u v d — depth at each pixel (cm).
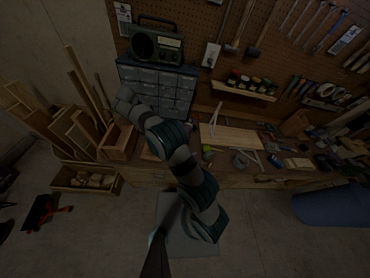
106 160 63.7
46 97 97.2
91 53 71.0
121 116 87.7
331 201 116.8
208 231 32.6
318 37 61.0
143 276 12.5
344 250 130.5
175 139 26.9
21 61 72.2
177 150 27.4
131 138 65.6
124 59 61.6
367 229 154.3
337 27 56.7
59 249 90.1
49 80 84.5
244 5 52.1
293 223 142.3
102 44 67.2
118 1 50.4
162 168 69.0
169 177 92.4
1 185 102.4
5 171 104.9
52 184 98.2
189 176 28.1
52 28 59.4
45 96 96.3
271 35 61.5
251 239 123.2
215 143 86.1
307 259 118.6
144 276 12.4
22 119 67.6
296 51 67.5
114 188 111.0
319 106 99.9
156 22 57.8
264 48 67.0
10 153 118.5
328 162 97.2
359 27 56.0
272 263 111.8
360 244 138.4
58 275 80.9
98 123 98.8
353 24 54.9
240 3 51.6
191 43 65.9
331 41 62.1
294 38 62.1
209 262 104.8
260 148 92.5
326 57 69.2
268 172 80.5
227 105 104.4
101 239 100.5
